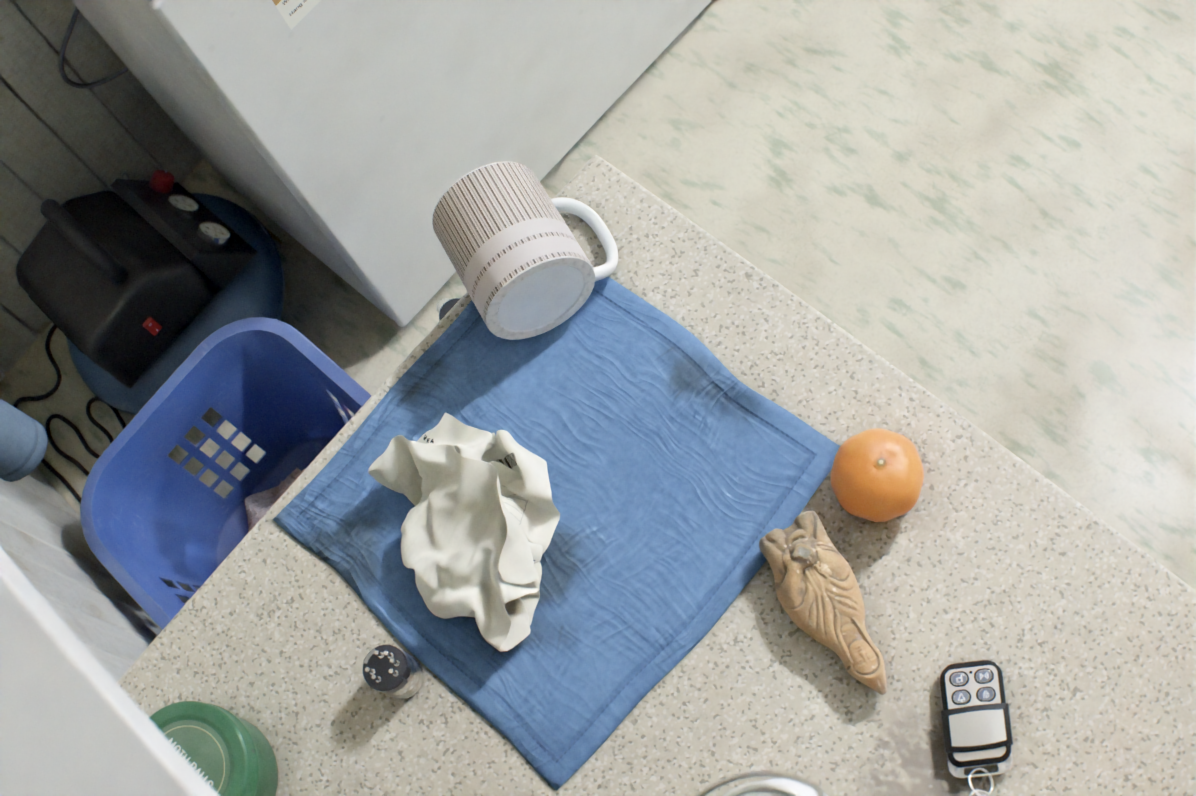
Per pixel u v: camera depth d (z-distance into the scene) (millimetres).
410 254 1941
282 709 963
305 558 999
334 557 993
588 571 957
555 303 994
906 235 1999
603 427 990
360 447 1018
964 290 1955
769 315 998
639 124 2143
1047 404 1876
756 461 961
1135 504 1806
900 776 873
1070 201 1970
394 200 1833
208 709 914
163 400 1820
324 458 1024
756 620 925
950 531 921
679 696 917
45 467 2134
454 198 986
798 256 2019
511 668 942
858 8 2145
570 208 1043
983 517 920
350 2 1532
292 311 2143
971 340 1928
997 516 918
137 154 2154
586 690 928
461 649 953
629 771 906
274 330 1824
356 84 1629
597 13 1926
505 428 1004
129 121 2097
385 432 1019
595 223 1037
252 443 1991
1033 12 2088
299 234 2026
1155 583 882
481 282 962
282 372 1912
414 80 1709
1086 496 1823
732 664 918
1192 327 1873
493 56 1804
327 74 1578
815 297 1993
